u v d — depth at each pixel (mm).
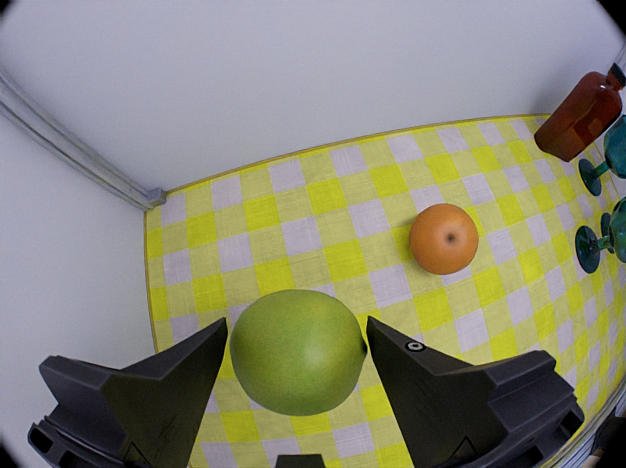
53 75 104
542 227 248
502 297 231
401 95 244
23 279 106
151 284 272
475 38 169
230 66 171
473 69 211
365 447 198
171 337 251
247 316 114
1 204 92
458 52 188
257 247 275
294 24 148
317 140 296
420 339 230
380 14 148
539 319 215
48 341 113
